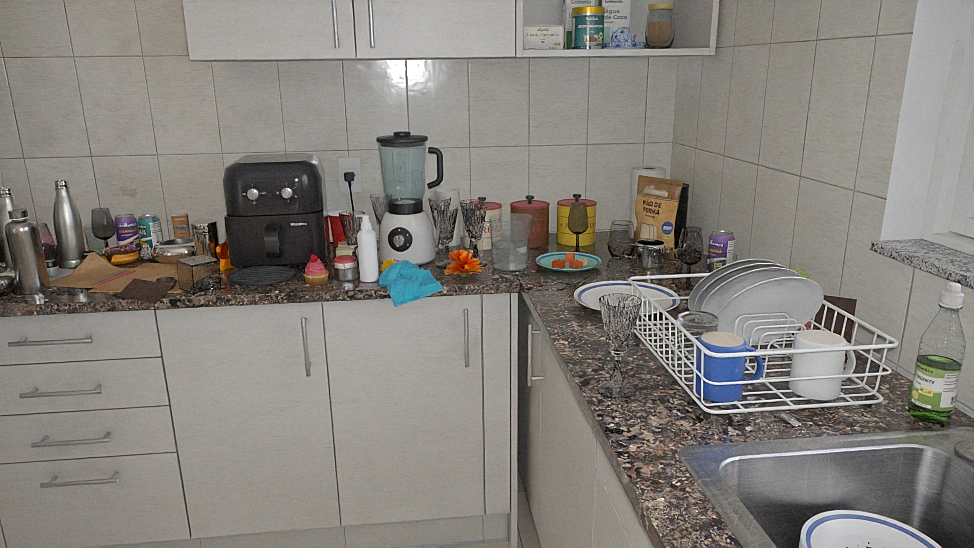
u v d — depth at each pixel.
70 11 2.039
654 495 0.913
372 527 2.121
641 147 2.349
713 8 1.920
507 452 2.024
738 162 1.889
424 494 2.034
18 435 1.843
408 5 1.830
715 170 2.033
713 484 0.931
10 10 2.021
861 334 1.399
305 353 1.821
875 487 1.033
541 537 1.923
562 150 2.321
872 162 1.343
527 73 2.237
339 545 2.126
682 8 2.126
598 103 2.290
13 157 2.136
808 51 1.540
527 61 2.226
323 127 2.214
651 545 0.989
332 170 2.255
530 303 1.696
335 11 1.774
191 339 1.820
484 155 2.297
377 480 2.003
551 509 1.753
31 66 2.069
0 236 1.858
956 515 0.983
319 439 1.945
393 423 1.956
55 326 1.770
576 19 2.021
